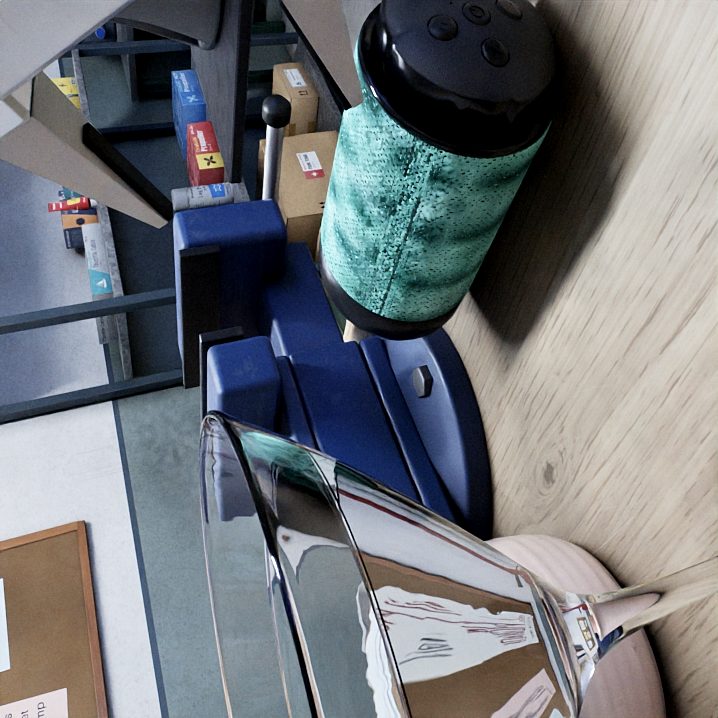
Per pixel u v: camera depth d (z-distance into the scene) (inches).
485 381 14.27
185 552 78.53
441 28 9.65
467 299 14.47
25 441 83.10
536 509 13.18
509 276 12.91
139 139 116.83
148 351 93.07
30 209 104.16
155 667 71.32
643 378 10.08
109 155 6.97
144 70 127.78
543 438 12.63
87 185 7.01
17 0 4.50
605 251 10.43
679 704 10.35
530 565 10.82
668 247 9.30
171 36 26.98
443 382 14.74
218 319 18.12
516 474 13.67
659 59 8.99
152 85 120.45
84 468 82.33
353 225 11.65
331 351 16.43
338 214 11.98
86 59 126.94
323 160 100.03
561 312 11.62
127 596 74.86
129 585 75.55
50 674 68.97
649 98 9.24
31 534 76.27
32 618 71.62
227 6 24.06
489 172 10.07
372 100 9.99
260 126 123.81
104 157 6.94
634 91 9.46
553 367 12.05
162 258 102.73
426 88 9.51
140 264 101.42
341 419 15.41
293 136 102.03
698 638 9.80
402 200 10.61
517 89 9.60
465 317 14.66
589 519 11.72
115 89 123.35
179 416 88.23
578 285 11.12
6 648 69.65
